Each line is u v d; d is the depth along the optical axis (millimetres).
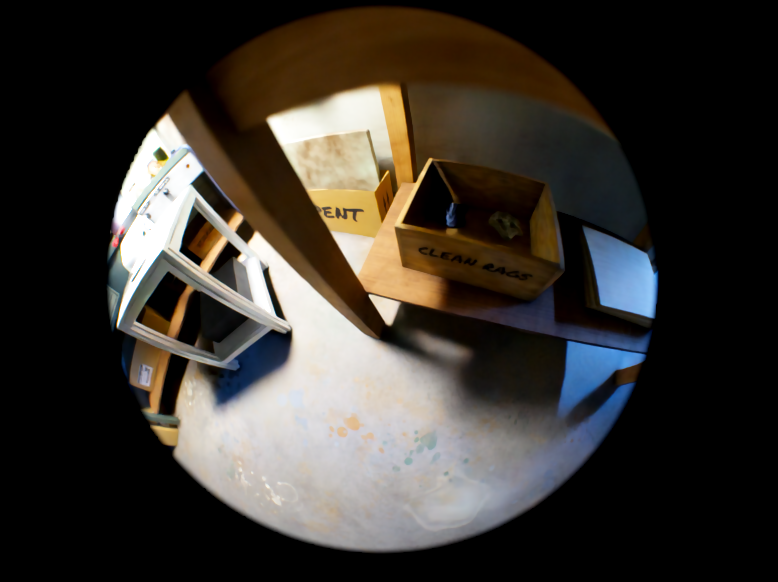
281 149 185
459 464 461
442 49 51
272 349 802
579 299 384
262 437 599
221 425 632
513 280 385
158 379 608
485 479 403
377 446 547
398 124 524
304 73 76
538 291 372
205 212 622
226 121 111
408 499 418
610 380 407
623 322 300
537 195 440
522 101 363
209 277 446
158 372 632
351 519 383
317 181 925
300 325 836
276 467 524
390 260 561
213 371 790
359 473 499
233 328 700
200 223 1152
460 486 411
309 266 301
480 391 578
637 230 397
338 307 490
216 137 111
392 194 891
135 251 280
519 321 407
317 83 83
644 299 251
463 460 465
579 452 314
